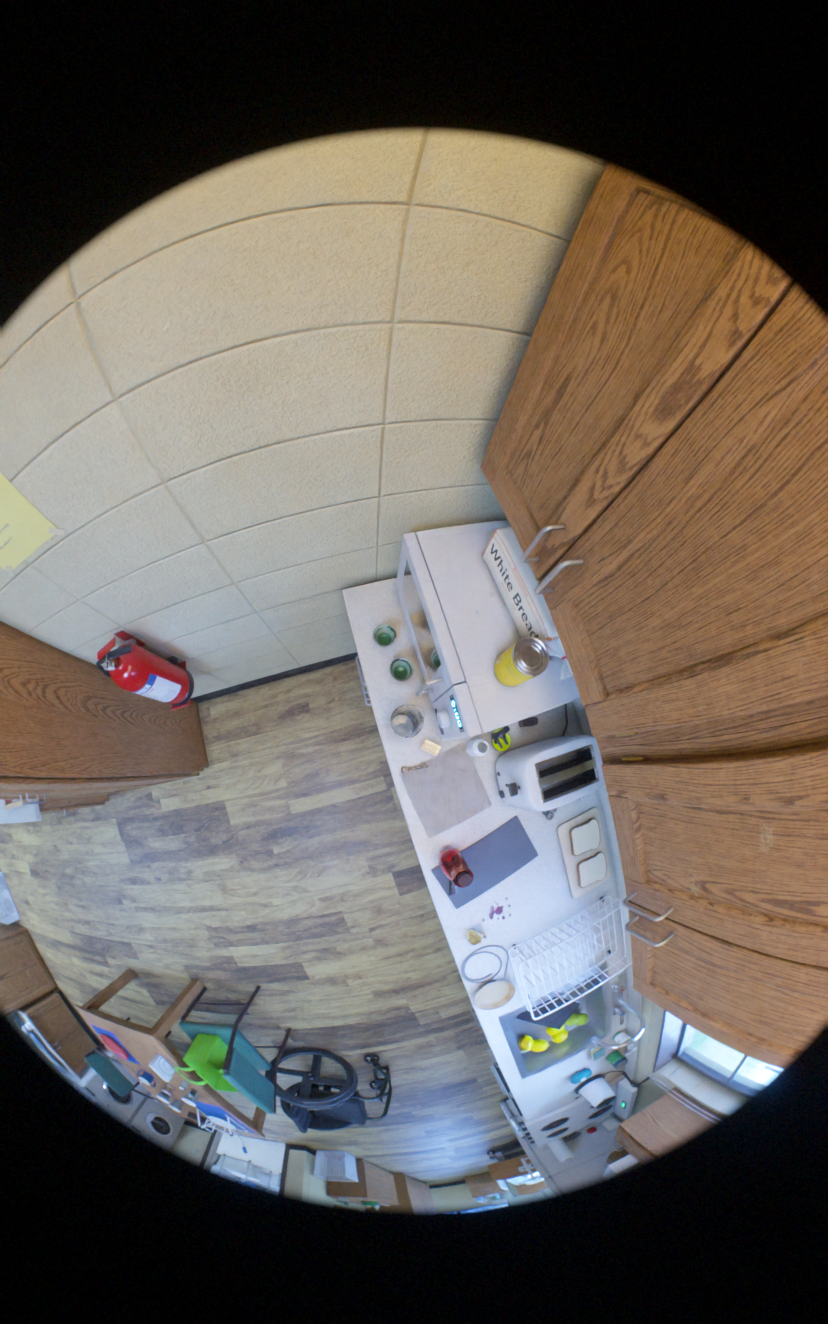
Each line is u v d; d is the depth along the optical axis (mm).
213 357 249
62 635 595
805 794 144
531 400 386
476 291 249
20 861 1005
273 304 209
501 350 365
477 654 714
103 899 1207
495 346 356
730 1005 143
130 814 1430
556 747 792
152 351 186
